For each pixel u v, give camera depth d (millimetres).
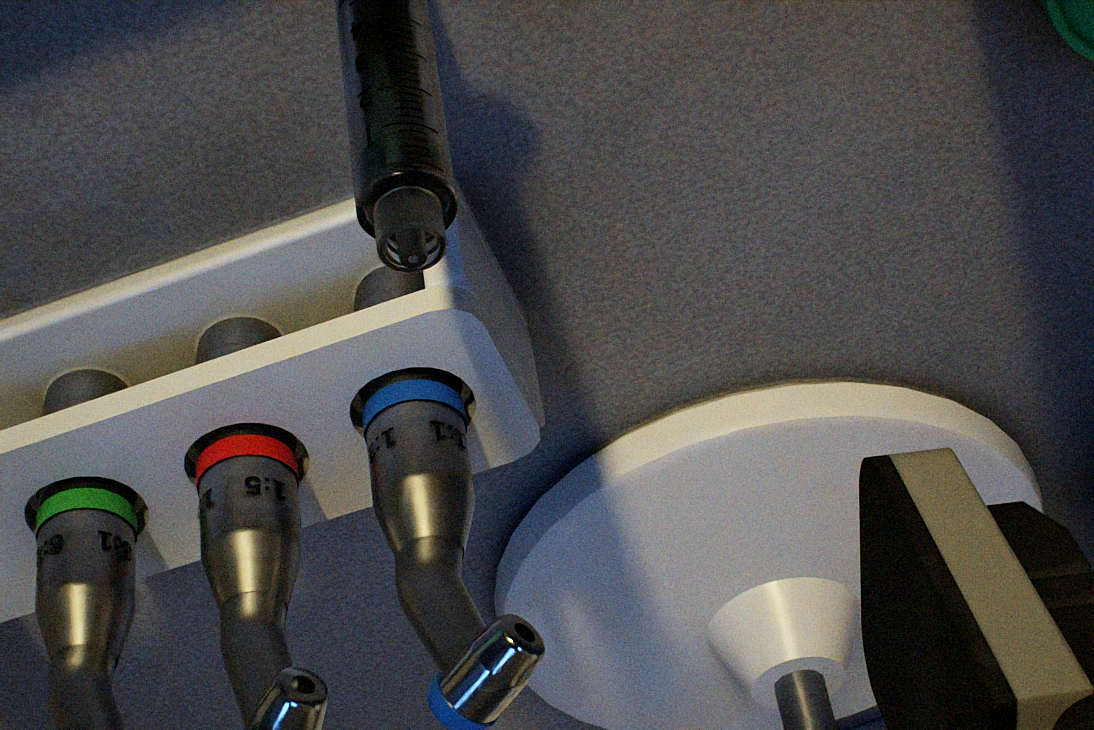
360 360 375
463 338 374
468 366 381
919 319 448
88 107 367
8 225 387
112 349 409
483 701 333
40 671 504
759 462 454
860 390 455
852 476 462
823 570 481
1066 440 492
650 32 373
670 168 401
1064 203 426
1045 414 482
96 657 371
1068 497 511
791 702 475
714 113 391
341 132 381
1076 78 398
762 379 456
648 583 479
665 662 506
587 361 443
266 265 397
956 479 148
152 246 397
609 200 405
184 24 356
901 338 452
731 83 386
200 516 381
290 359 372
